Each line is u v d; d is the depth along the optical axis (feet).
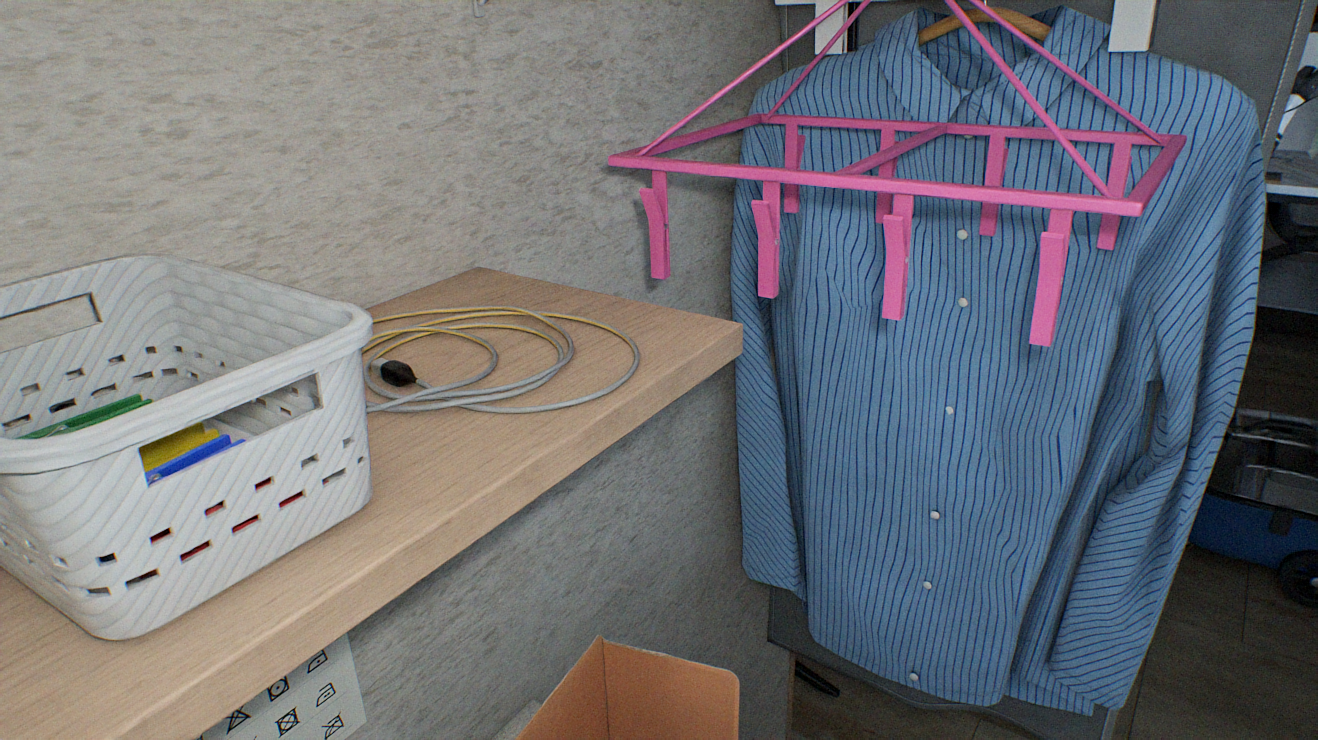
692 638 3.853
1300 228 14.550
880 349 2.985
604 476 2.962
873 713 6.562
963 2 2.650
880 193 2.473
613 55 2.512
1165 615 7.480
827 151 2.868
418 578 1.180
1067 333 2.659
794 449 3.372
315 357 1.043
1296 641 7.165
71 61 1.385
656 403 1.607
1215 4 2.313
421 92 1.971
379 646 2.243
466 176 2.140
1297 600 7.552
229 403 0.965
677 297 3.107
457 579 2.442
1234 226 2.304
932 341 2.950
